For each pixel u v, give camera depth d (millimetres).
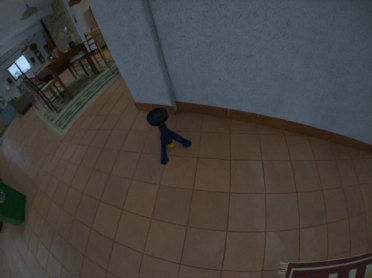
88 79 2292
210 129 929
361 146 499
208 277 410
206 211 617
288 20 344
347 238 281
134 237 576
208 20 494
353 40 217
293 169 636
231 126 912
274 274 344
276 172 655
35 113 2281
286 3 294
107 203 717
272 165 686
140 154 905
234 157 770
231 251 471
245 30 469
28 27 2570
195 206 642
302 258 342
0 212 393
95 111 1394
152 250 526
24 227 579
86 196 759
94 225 628
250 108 814
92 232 599
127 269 463
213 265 445
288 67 504
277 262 377
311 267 290
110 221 641
